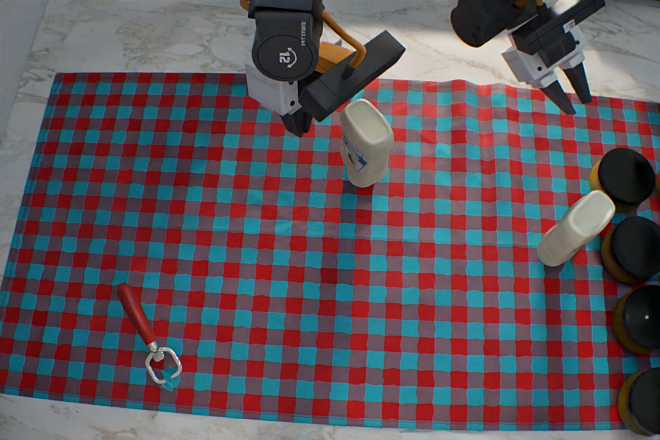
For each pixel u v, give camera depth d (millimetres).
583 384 739
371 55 584
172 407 731
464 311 774
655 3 947
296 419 728
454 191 833
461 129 858
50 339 760
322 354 756
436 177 840
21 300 778
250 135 863
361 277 791
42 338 760
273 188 834
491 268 794
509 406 731
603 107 883
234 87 892
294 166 846
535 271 793
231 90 890
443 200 828
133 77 900
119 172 844
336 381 744
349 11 943
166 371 739
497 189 828
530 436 718
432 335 764
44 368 746
